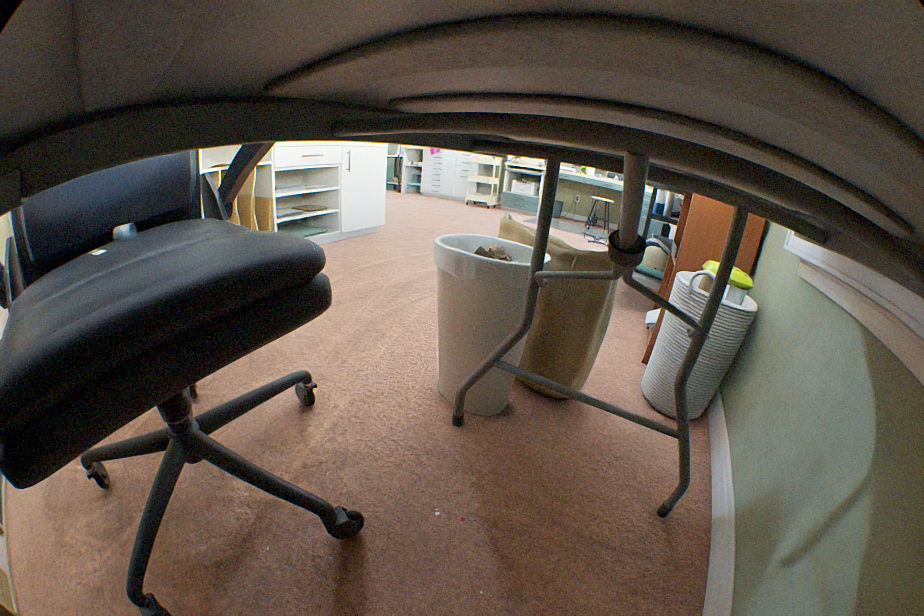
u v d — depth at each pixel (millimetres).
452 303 783
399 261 2060
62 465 120
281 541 499
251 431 729
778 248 702
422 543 558
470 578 501
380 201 2599
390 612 424
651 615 414
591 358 896
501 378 834
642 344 1387
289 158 1742
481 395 864
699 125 192
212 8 62
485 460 767
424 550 545
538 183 4661
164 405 344
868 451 199
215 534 461
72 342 133
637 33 84
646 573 499
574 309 814
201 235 384
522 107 284
